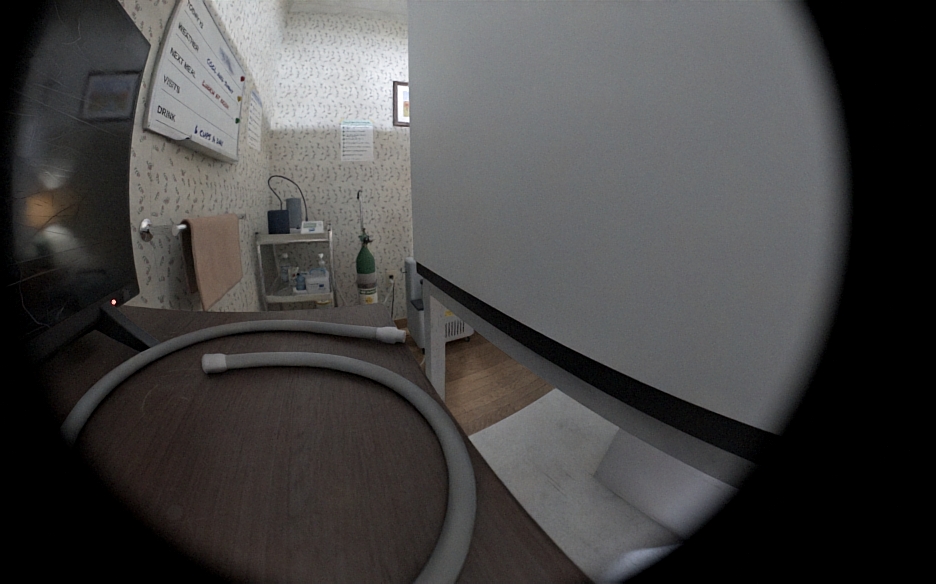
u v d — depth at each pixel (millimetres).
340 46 1493
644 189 116
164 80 318
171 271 372
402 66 1656
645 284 112
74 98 74
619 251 132
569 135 169
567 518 204
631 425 102
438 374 483
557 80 172
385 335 219
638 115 115
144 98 274
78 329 68
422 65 433
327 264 1475
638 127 116
